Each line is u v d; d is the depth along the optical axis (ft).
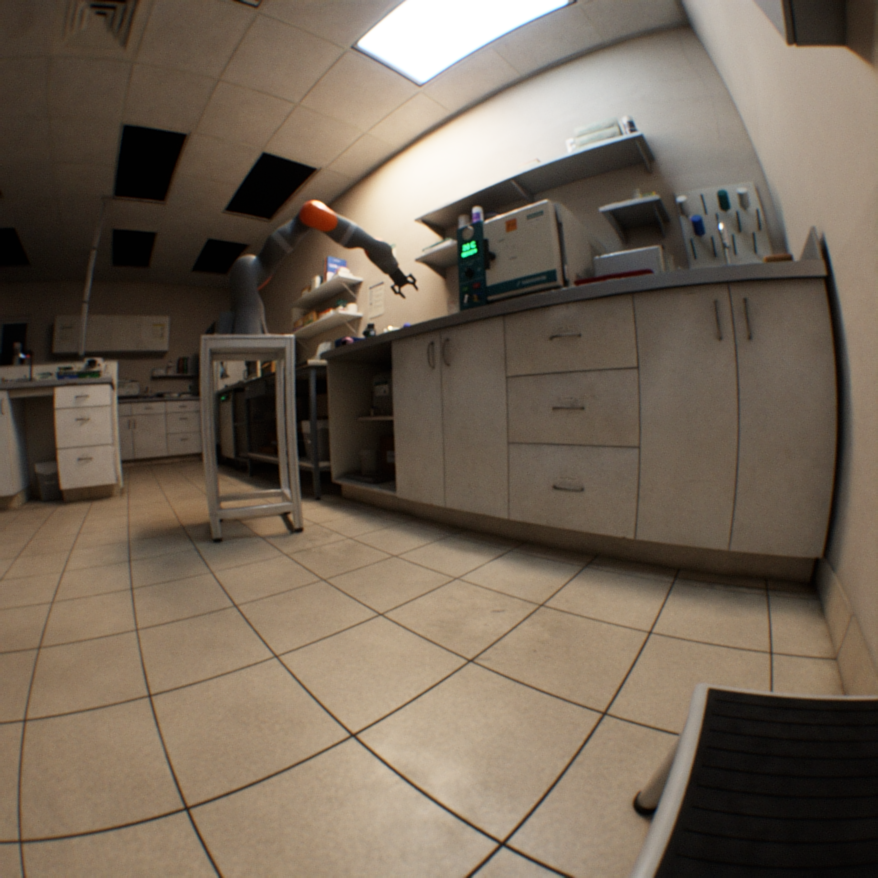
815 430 2.153
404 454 5.704
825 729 0.462
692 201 4.038
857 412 1.645
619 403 3.462
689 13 2.507
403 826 1.006
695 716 0.758
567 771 1.260
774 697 0.686
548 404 4.014
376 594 3.330
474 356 4.659
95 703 1.254
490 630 2.667
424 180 7.732
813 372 2.125
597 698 1.757
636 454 3.376
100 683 1.441
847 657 1.137
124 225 8.574
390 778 1.286
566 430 3.890
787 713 0.599
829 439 2.060
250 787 1.094
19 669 1.142
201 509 6.344
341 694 1.909
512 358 4.282
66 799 0.534
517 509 4.386
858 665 0.962
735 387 2.660
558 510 4.013
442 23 4.039
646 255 3.683
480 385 4.632
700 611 2.456
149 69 3.312
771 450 2.459
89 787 0.685
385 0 3.368
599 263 4.106
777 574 2.581
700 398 2.900
